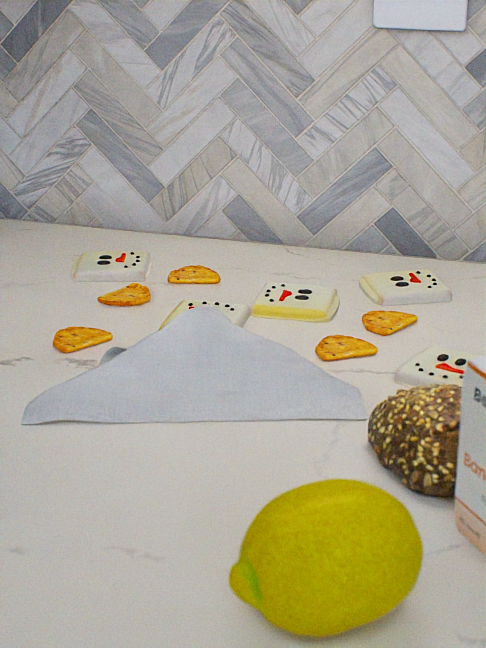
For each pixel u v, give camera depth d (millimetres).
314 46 1057
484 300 1003
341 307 990
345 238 1114
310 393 821
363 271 1069
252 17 1063
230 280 1049
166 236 1162
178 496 712
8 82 1155
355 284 1039
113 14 1099
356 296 1013
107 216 1178
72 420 804
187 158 1130
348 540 557
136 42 1103
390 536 565
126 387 834
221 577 635
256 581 567
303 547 556
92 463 749
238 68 1084
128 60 1111
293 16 1052
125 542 667
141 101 1123
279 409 810
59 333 929
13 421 803
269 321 962
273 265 1085
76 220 1189
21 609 610
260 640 586
